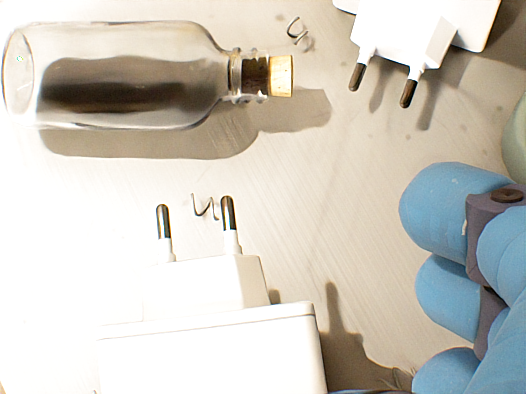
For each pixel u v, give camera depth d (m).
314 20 0.348
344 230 0.320
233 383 0.231
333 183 0.326
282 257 0.317
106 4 0.353
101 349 0.235
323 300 0.311
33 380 0.303
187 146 0.332
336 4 0.345
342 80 0.339
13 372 0.304
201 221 0.322
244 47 0.345
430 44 0.321
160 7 0.351
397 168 0.327
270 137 0.332
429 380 0.144
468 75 0.339
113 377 0.231
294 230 0.320
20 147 0.333
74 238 0.320
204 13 0.350
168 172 0.328
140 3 0.352
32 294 0.313
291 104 0.336
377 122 0.333
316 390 0.230
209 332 0.235
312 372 0.231
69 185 0.327
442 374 0.143
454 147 0.329
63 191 0.327
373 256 0.316
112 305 0.312
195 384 0.231
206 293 0.245
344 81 0.339
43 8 0.353
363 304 0.311
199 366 0.232
